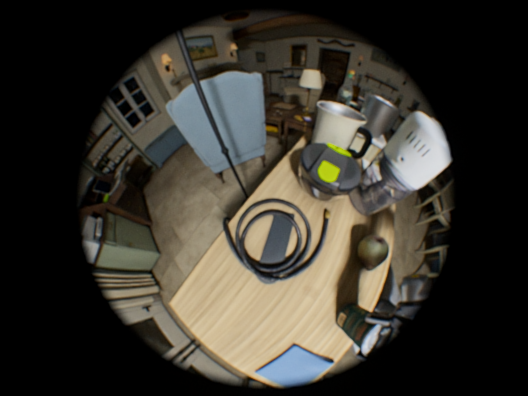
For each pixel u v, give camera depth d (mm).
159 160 1661
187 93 359
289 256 204
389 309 120
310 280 175
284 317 141
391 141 102
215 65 1072
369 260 134
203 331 119
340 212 237
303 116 880
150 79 718
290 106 1438
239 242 220
